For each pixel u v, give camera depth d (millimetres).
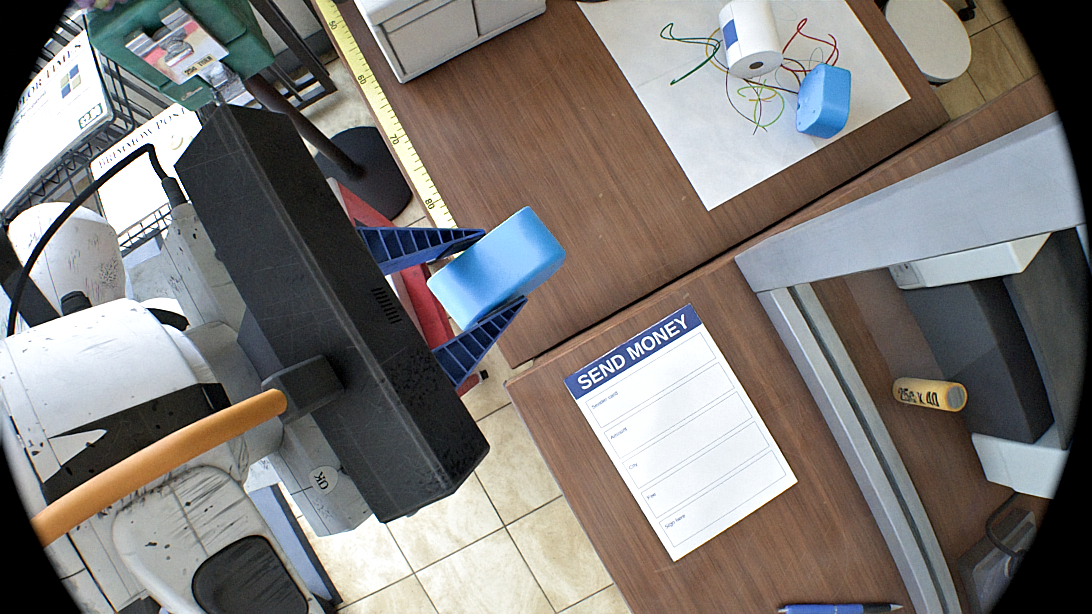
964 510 431
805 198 608
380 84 622
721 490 433
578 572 1343
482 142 615
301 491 173
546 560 1346
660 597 428
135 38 523
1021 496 431
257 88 841
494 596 1339
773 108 617
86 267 340
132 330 122
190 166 128
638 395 440
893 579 427
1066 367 317
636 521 434
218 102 692
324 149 1150
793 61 622
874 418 410
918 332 445
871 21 627
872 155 612
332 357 124
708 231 605
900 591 426
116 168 175
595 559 1346
